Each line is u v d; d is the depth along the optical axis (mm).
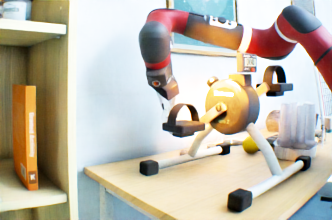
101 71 1007
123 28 1071
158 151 1132
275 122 1418
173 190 723
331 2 2571
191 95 1255
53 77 635
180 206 620
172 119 810
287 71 1811
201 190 714
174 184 768
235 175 815
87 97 970
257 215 534
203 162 974
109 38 1034
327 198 1376
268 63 1659
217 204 617
